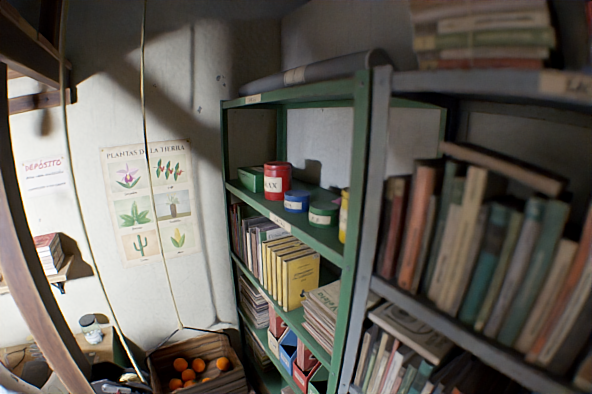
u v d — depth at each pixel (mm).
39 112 715
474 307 334
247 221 1097
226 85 1137
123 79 881
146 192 1073
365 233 486
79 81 778
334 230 691
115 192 993
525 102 407
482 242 322
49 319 392
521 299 273
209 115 1139
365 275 503
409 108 706
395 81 371
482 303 326
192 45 991
